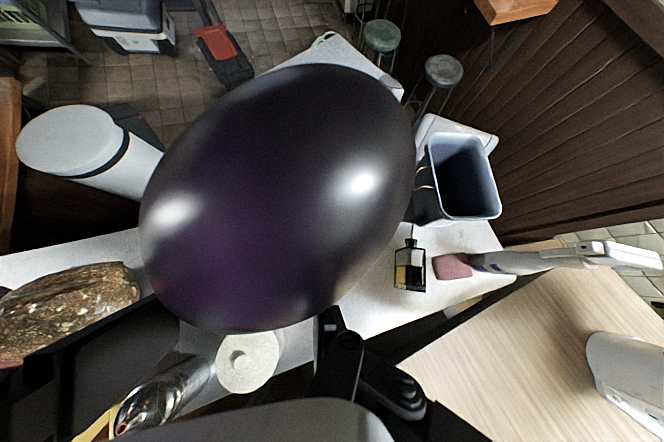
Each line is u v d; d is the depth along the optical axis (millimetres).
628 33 723
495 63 1097
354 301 399
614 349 401
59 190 930
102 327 58
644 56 706
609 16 749
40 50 1663
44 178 899
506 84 1071
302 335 373
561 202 986
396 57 1750
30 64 1618
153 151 871
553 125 936
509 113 1092
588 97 823
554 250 275
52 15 1591
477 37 1154
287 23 2043
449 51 1342
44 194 881
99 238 395
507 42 1021
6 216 700
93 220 1013
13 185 736
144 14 1537
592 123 830
